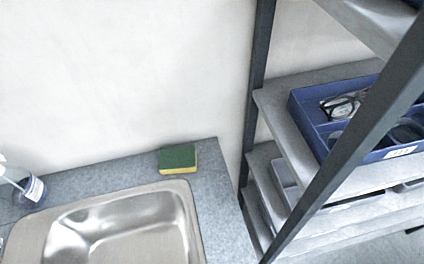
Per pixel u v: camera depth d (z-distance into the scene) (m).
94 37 0.386
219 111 0.599
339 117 0.448
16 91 0.425
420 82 0.174
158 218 0.663
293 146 0.428
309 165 0.403
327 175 0.302
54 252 0.532
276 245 0.607
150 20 0.387
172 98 0.528
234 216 0.533
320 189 0.327
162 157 0.600
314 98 0.488
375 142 0.238
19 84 0.416
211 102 0.568
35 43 0.371
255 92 0.519
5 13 0.332
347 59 0.568
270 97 0.508
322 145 0.378
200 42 0.439
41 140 0.528
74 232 0.593
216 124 0.637
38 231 0.528
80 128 0.529
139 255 0.628
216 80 0.519
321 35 0.495
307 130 0.416
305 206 0.387
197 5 0.387
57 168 0.616
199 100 0.553
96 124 0.532
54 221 0.540
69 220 0.566
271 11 0.393
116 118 0.533
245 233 0.509
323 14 0.457
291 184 0.655
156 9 0.376
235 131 0.683
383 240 1.306
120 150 0.622
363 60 0.585
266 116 0.477
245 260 0.478
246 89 0.563
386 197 0.626
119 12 0.366
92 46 0.396
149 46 0.421
